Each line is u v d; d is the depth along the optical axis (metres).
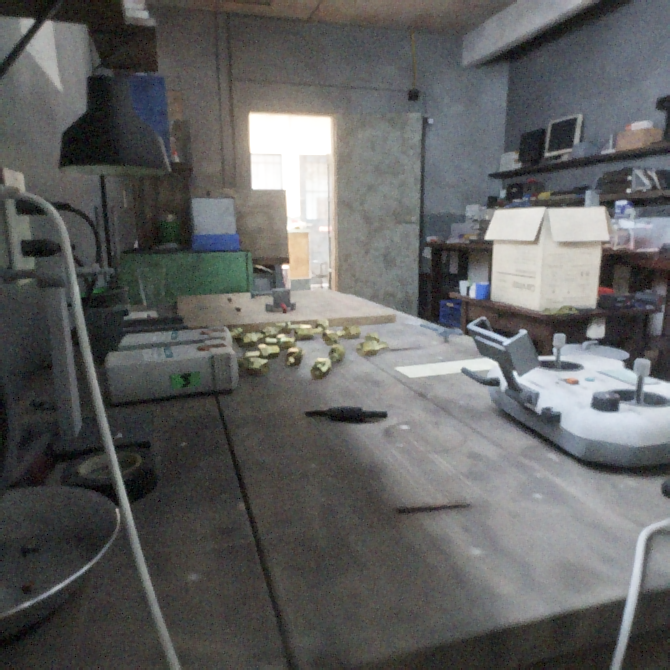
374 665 0.231
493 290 3.080
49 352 0.823
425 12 4.935
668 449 0.385
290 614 0.257
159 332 0.716
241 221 2.323
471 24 5.249
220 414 0.550
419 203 5.474
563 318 2.581
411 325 0.994
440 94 5.618
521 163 5.608
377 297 5.675
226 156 5.120
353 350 0.804
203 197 1.957
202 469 0.412
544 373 0.495
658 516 0.339
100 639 0.244
